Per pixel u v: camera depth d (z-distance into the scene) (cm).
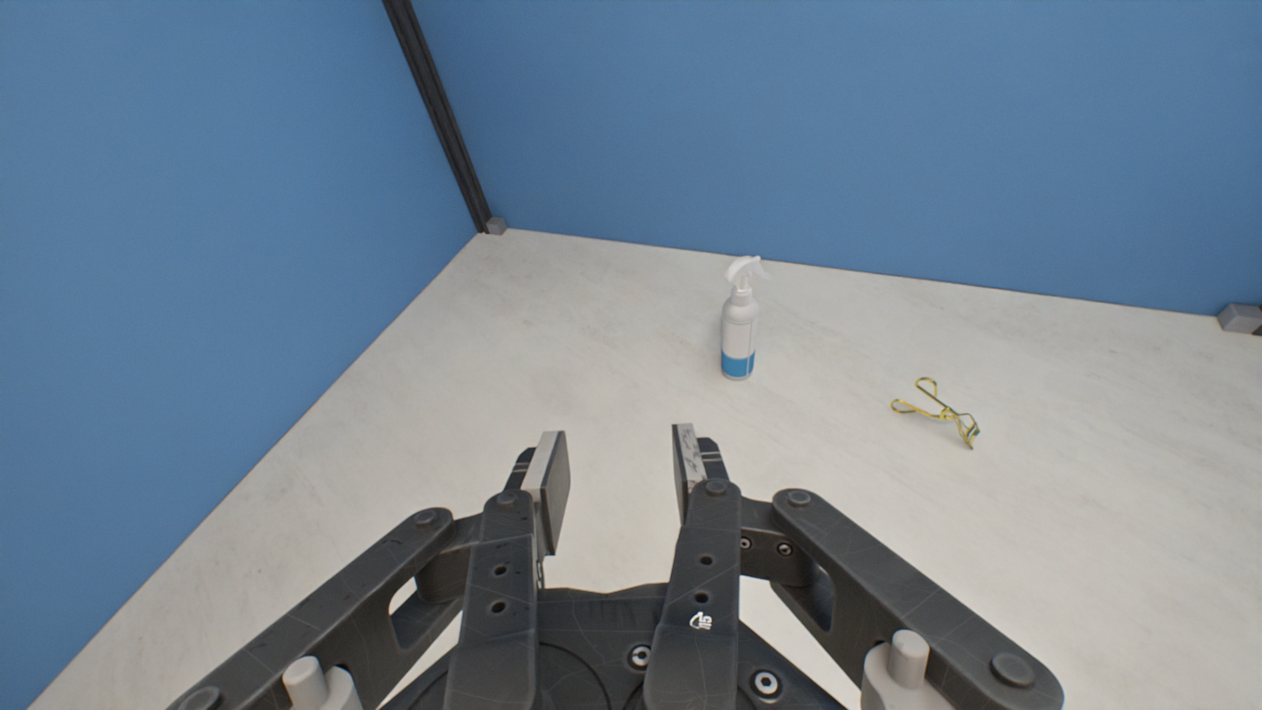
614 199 86.6
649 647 7.9
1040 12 49.4
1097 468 53.0
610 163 81.5
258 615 54.0
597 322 79.1
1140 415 56.4
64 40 43.8
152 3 48.8
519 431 66.5
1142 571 45.9
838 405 62.7
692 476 12.7
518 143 85.2
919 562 49.1
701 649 6.8
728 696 6.1
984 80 55.2
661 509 56.4
